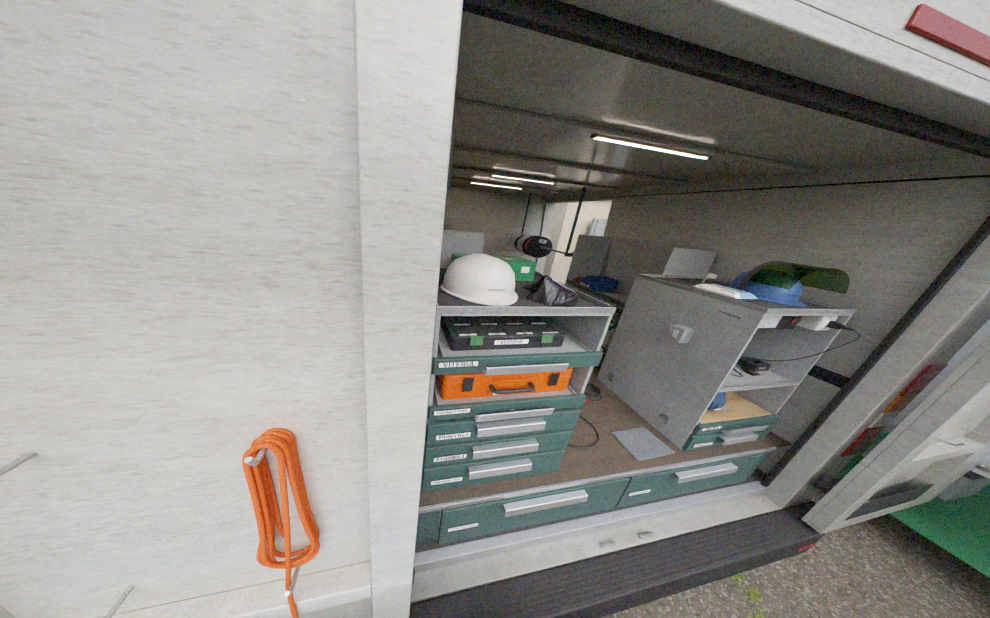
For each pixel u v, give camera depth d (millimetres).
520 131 1093
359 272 342
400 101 242
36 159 240
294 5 236
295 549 540
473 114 904
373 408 378
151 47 228
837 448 1181
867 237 1138
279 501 476
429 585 950
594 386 1690
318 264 328
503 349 852
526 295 925
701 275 1686
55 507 386
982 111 585
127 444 370
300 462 450
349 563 600
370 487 444
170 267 296
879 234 1109
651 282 1436
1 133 229
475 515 986
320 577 578
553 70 635
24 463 350
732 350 1083
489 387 869
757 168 1318
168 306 311
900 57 469
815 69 497
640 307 1497
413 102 244
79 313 295
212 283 311
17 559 408
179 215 279
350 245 327
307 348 369
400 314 328
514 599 938
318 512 510
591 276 2412
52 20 211
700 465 1224
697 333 1211
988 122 628
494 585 969
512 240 3750
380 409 381
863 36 440
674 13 401
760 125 830
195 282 307
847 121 753
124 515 417
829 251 1241
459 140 1308
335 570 591
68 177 249
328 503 505
